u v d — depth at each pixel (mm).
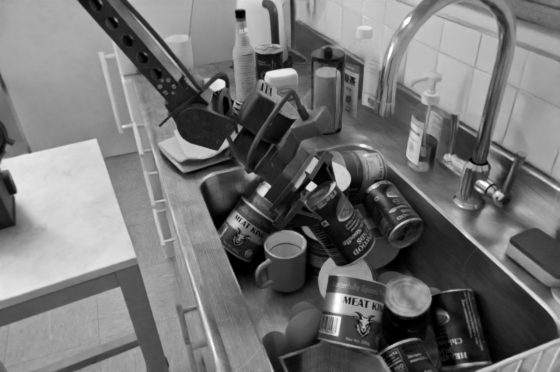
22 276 686
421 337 758
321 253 897
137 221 2177
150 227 2137
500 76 679
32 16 2167
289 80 977
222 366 570
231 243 921
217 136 658
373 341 678
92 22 2268
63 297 694
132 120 1532
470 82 831
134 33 594
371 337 676
